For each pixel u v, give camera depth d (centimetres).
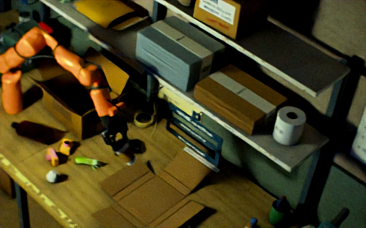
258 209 301.0
